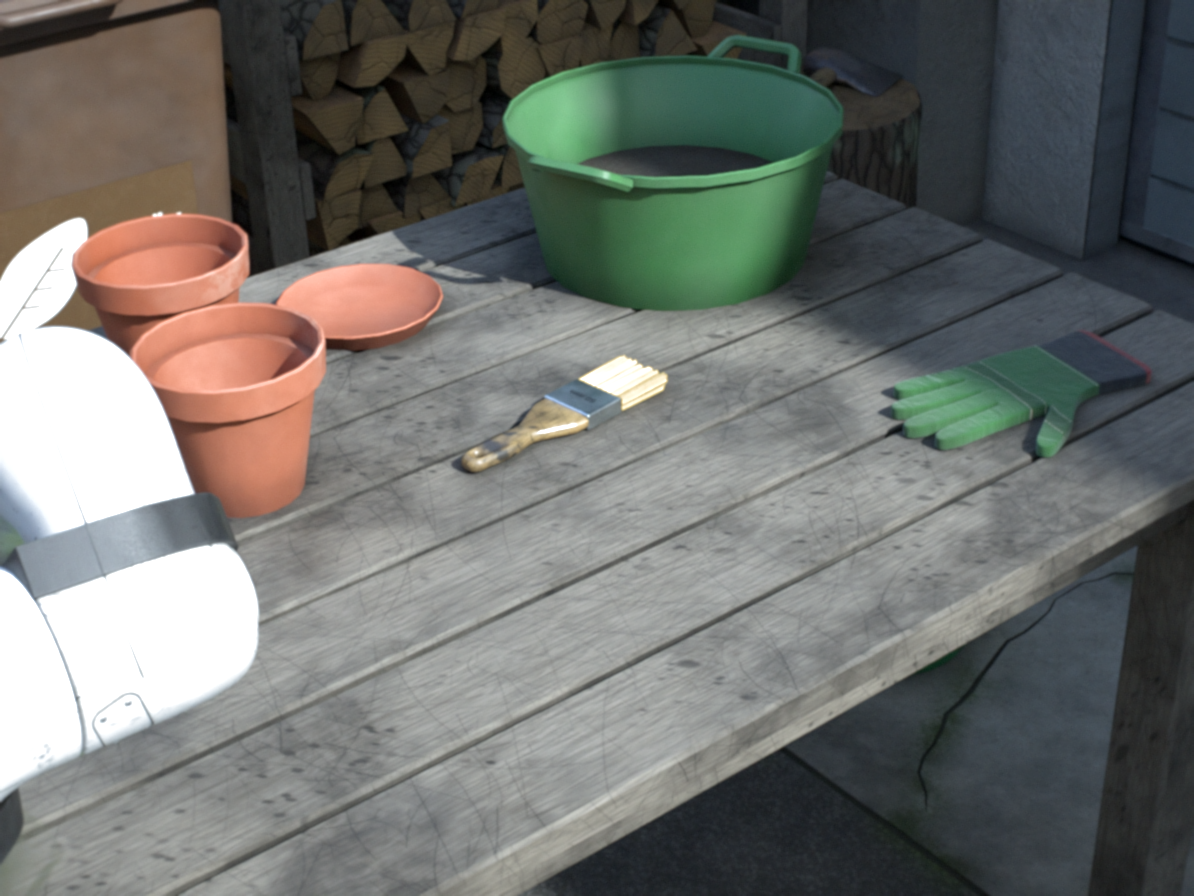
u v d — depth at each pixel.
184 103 2.248
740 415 1.537
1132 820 1.738
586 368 1.603
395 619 1.299
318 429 1.531
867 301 1.696
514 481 1.450
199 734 1.198
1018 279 1.725
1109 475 1.430
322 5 2.658
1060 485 1.420
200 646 0.723
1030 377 1.543
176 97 2.238
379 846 1.104
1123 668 1.680
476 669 1.248
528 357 1.623
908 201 3.046
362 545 1.380
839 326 1.656
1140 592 1.632
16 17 2.016
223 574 0.731
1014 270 1.742
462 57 2.829
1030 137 3.464
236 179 2.992
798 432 1.500
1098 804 2.200
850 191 1.911
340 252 1.822
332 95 2.754
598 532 1.385
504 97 2.949
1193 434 1.478
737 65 1.844
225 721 1.209
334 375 1.607
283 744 1.188
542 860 1.120
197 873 1.092
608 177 1.575
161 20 2.181
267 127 2.654
